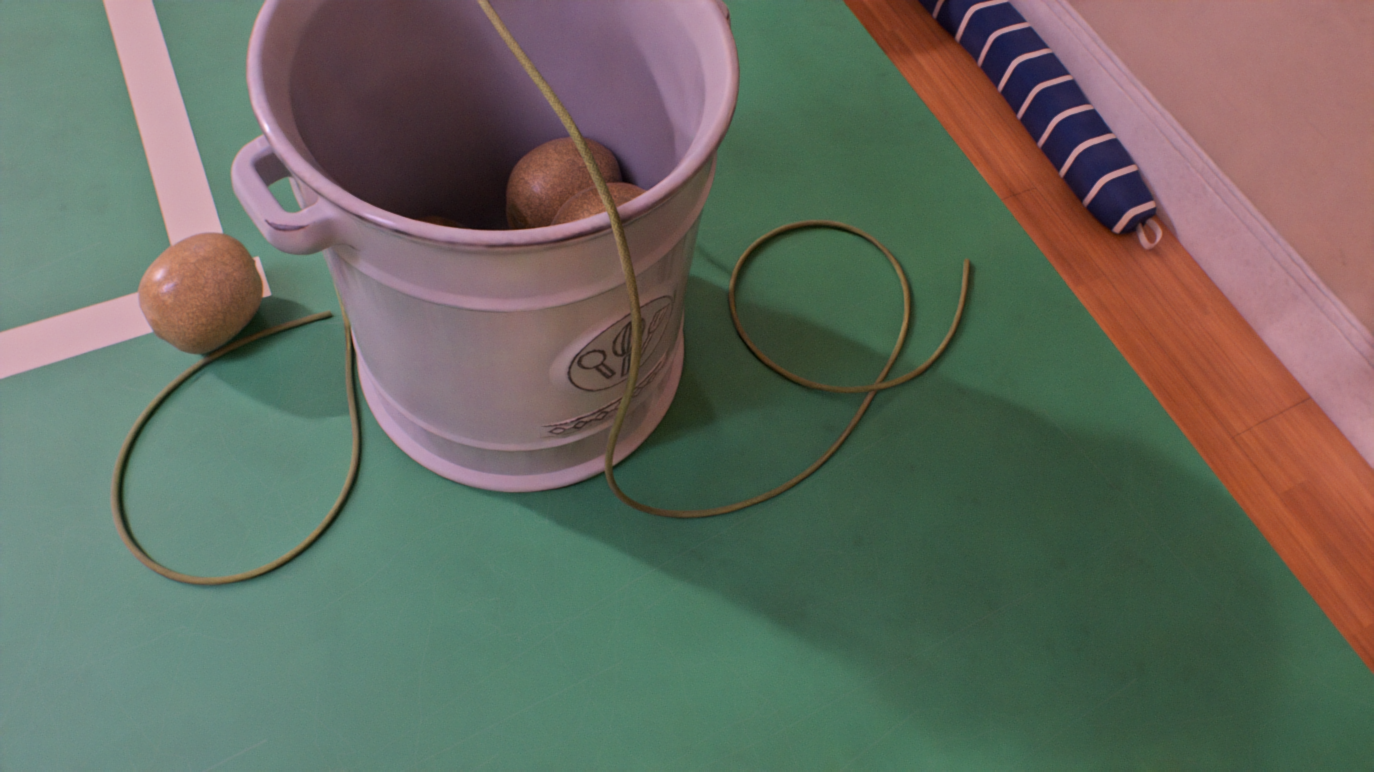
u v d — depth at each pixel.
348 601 0.355
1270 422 1.404
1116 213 1.520
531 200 0.358
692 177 0.258
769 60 0.528
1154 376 1.421
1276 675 0.382
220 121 0.462
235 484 0.372
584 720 0.343
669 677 0.355
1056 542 0.401
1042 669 0.372
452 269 0.255
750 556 0.382
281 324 0.407
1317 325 1.387
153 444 0.376
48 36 0.477
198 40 0.487
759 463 0.403
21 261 0.411
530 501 0.383
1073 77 1.655
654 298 0.303
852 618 0.374
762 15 0.547
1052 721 0.363
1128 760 0.358
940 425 0.423
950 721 0.358
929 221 0.483
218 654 0.340
